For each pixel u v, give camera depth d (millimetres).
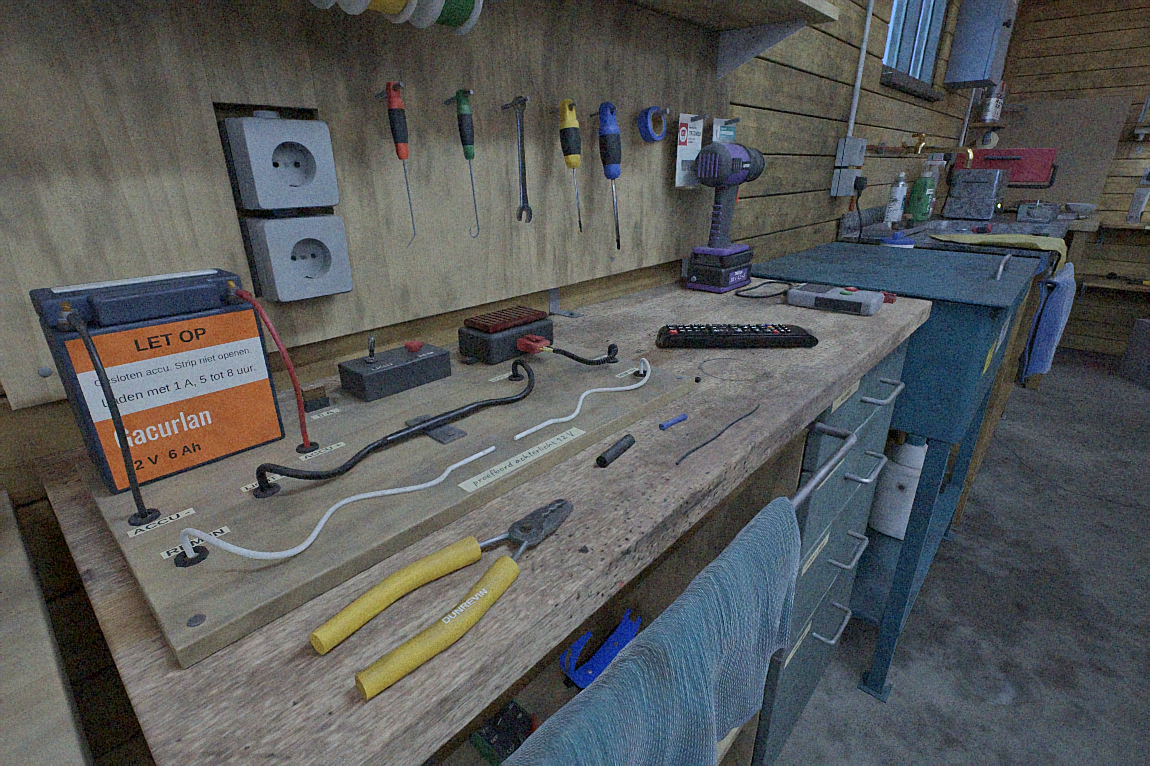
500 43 663
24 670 281
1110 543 1740
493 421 474
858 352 688
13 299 407
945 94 2444
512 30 671
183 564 303
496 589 292
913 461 1384
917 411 1026
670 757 344
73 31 397
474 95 654
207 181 479
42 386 431
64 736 249
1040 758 1112
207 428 399
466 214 686
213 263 497
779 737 971
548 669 960
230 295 395
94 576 316
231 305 395
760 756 921
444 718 250
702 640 351
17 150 391
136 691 247
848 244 1549
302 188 506
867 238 1738
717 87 1035
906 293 974
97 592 305
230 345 397
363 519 343
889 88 1854
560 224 813
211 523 340
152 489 376
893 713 1204
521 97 663
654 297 973
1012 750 1128
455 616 270
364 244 597
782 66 1258
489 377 571
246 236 521
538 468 415
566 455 437
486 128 677
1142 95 3065
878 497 1462
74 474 421
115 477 365
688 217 1069
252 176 474
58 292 351
